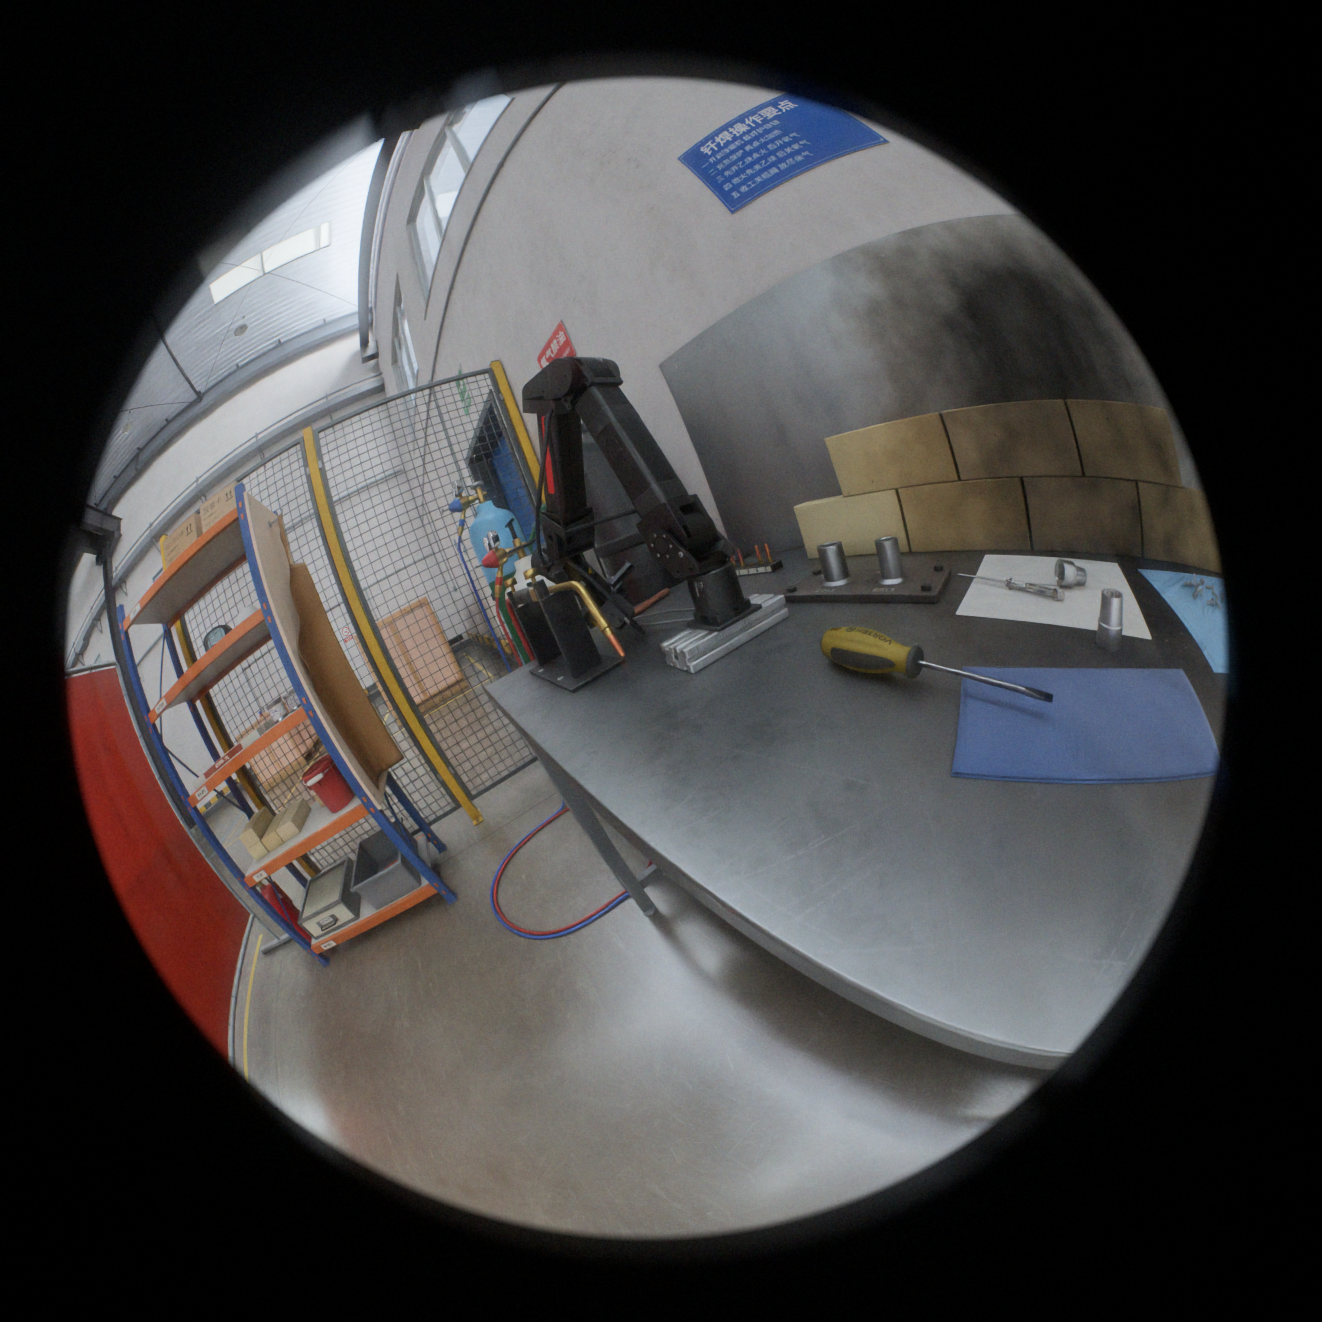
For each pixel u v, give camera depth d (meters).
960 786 0.146
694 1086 0.404
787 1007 0.538
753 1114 0.293
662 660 0.496
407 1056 0.466
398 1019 0.608
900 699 0.236
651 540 0.425
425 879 1.169
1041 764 0.117
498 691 0.655
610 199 0.502
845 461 0.543
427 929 1.035
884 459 0.483
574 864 1.242
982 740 0.159
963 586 0.343
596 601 0.668
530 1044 0.570
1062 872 0.065
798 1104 0.283
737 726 0.296
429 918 1.093
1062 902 0.054
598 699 0.454
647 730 0.344
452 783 1.632
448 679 4.463
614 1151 0.240
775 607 0.459
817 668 0.328
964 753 0.160
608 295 0.814
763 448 0.791
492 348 1.506
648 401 0.992
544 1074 0.474
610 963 0.809
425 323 2.153
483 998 0.728
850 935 0.111
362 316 4.149
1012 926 0.066
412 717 1.513
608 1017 0.639
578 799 0.791
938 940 0.086
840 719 0.249
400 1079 0.365
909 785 0.168
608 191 0.475
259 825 0.832
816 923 0.125
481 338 1.538
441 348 2.098
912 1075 0.221
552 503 0.535
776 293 0.499
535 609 0.666
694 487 1.054
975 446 0.339
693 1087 0.402
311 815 1.033
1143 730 0.063
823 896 0.136
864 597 0.416
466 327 1.604
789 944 0.121
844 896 0.131
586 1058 0.522
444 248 1.231
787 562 0.764
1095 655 0.136
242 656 0.942
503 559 1.231
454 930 1.022
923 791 0.159
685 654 0.414
